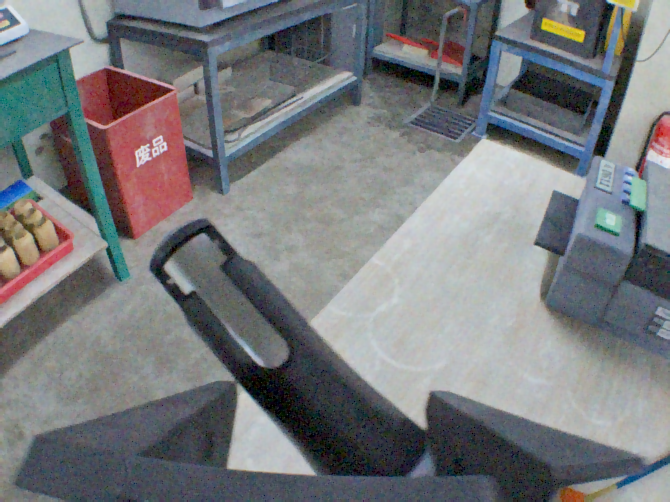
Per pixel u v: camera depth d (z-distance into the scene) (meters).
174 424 0.091
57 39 1.065
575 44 1.849
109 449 0.068
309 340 0.159
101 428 0.080
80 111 1.158
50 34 1.107
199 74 2.126
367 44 2.668
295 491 0.061
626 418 0.389
